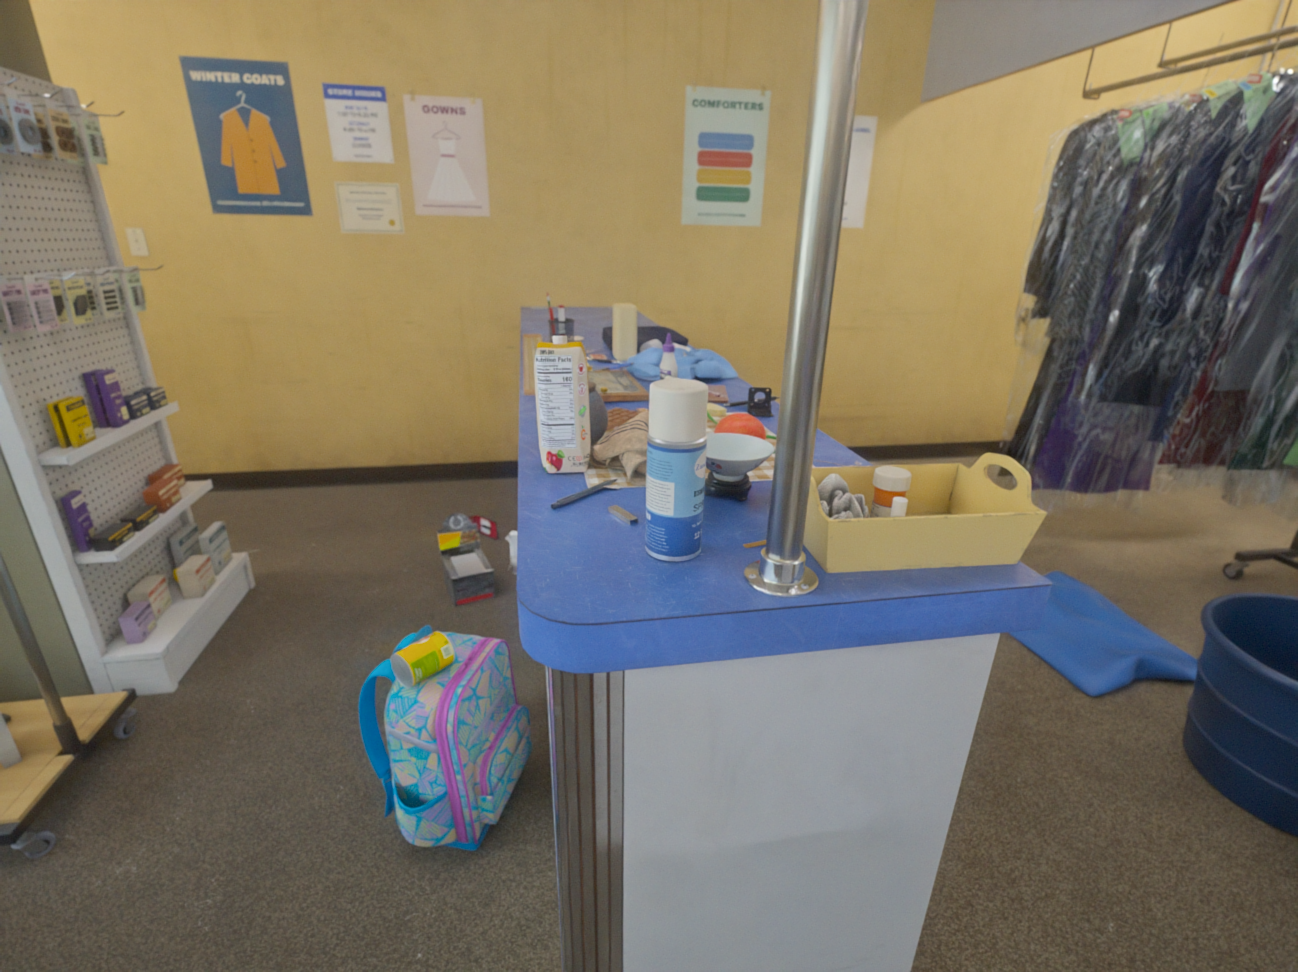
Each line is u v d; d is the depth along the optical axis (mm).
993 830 1476
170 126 2712
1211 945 1242
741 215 3257
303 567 2573
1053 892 1338
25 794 1372
